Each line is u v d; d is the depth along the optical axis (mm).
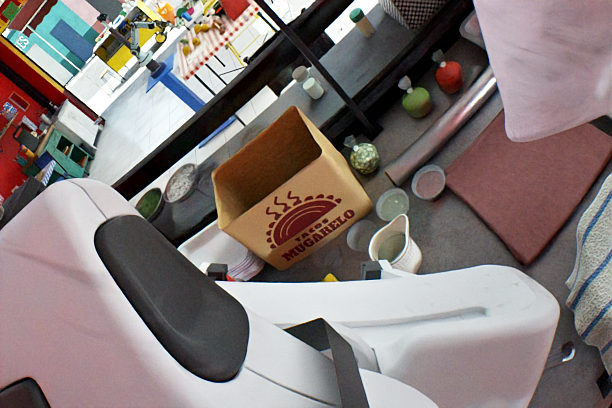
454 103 527
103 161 5325
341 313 104
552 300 51
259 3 647
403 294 103
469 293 86
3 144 5158
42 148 5046
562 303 196
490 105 486
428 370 58
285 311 114
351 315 101
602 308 115
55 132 5558
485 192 400
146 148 4383
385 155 648
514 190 355
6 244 58
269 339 50
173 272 57
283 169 771
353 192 576
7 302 53
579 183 256
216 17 3030
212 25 2796
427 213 486
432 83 644
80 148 5709
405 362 63
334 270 570
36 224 56
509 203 352
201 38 2980
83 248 50
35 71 6394
